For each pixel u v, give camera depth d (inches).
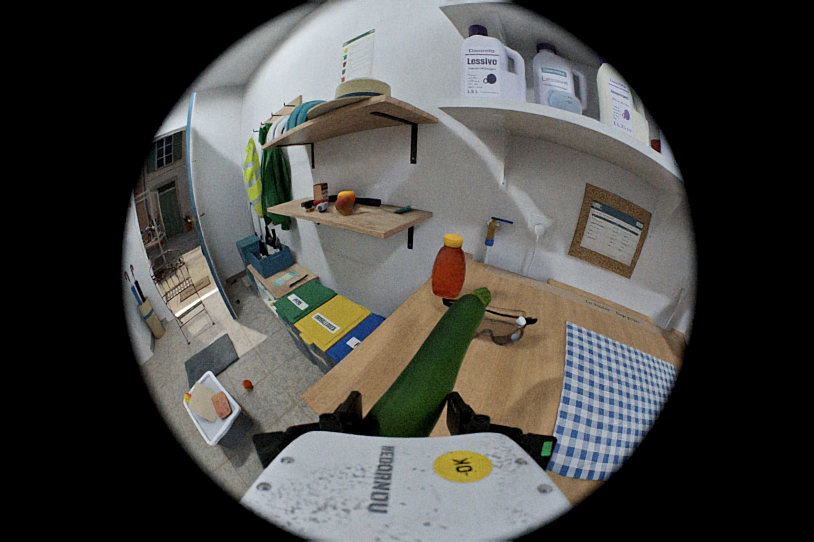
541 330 14.38
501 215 22.59
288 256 55.14
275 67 28.65
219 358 39.68
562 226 18.72
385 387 10.54
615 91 4.45
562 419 7.29
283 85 30.59
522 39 8.07
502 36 8.42
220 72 21.16
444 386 5.25
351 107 14.73
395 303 40.34
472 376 11.22
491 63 9.43
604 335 12.69
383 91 15.86
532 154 17.23
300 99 29.54
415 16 12.03
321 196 30.47
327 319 38.47
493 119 13.22
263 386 37.56
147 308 28.20
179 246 125.81
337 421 3.40
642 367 7.85
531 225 20.60
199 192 49.09
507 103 9.60
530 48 9.17
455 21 7.99
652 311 12.84
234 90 38.53
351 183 33.19
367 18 14.09
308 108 19.75
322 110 15.57
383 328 14.82
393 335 14.26
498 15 5.36
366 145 28.08
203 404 19.61
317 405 8.93
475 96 11.90
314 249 49.47
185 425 15.84
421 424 4.37
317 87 26.67
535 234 20.74
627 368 8.60
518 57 8.49
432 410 4.73
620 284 15.94
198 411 17.31
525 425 7.78
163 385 20.09
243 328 53.38
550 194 18.10
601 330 13.33
